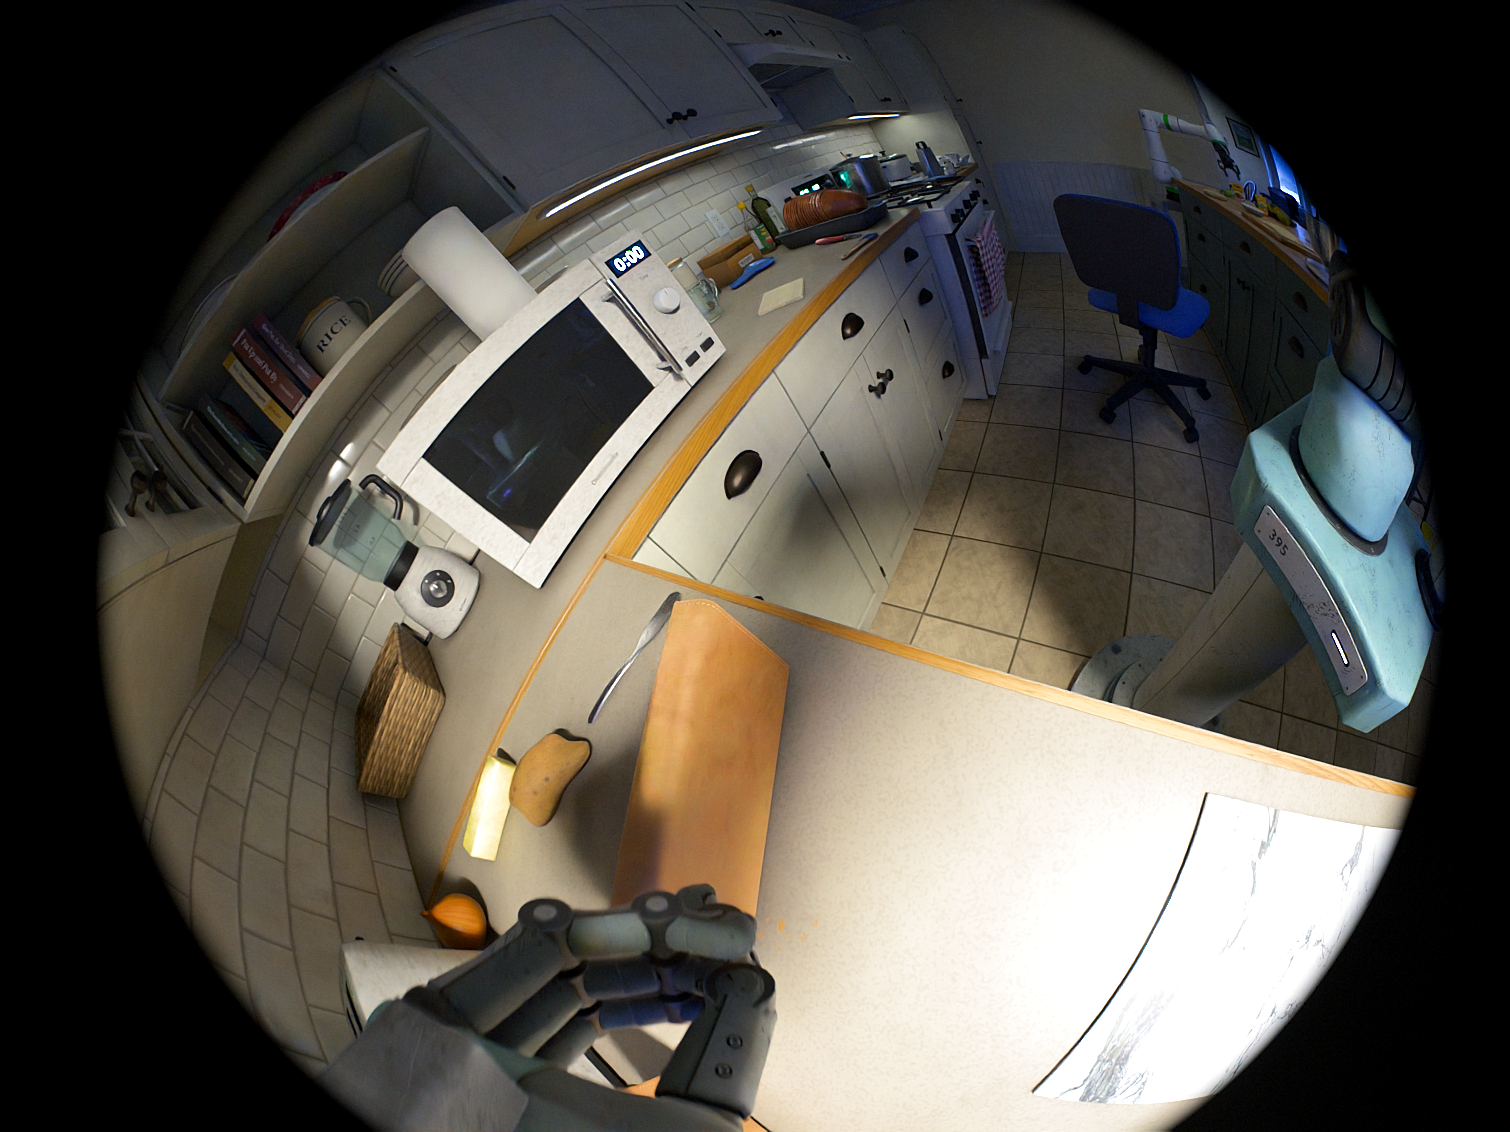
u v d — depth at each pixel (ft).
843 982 0.537
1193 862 0.338
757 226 3.633
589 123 1.363
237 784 0.566
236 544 1.132
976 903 0.528
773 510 2.503
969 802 0.637
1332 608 0.330
